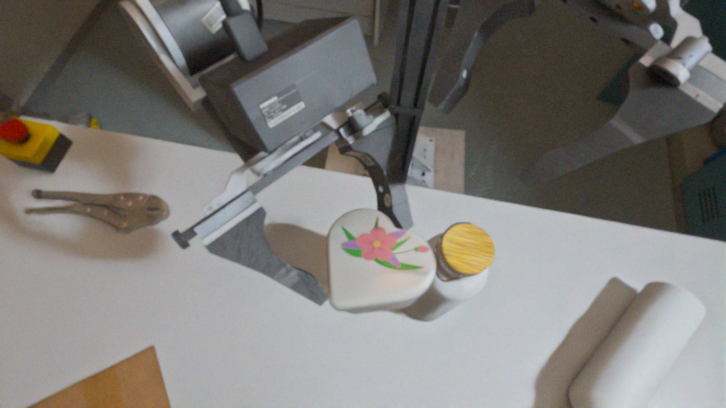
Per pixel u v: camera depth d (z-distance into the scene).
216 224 0.224
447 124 1.585
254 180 0.648
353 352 0.536
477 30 0.211
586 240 0.601
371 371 0.526
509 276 0.578
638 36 0.183
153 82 1.688
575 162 0.194
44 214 0.620
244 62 0.160
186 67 0.218
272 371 0.526
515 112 1.607
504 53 1.744
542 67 1.708
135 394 0.512
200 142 1.557
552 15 1.842
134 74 1.708
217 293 0.571
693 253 0.591
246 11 0.150
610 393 0.450
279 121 0.153
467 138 1.556
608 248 0.595
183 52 0.209
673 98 0.173
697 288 0.569
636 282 0.573
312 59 0.153
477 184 1.469
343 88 0.167
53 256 0.596
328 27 0.157
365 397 0.513
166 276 0.582
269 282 0.577
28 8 1.528
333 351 0.536
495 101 1.632
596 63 1.716
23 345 0.543
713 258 0.587
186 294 0.570
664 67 0.164
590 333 0.544
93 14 1.822
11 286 0.578
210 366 0.530
